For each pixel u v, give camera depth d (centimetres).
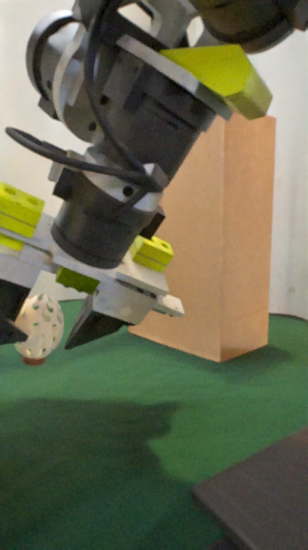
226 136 35.0
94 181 19.1
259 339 43.1
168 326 44.2
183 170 40.0
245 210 38.5
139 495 17.9
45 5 71.2
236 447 22.1
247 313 40.7
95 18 15.5
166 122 17.1
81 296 81.8
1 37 65.9
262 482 12.6
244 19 15.6
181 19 21.2
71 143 76.8
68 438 23.3
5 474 19.6
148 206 20.4
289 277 62.0
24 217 19.6
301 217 58.4
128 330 51.3
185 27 21.5
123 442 22.8
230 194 36.2
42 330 26.3
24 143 15.5
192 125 17.7
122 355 40.4
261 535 10.3
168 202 42.2
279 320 57.9
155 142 17.6
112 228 20.3
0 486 18.6
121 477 19.4
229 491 12.2
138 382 32.6
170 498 17.7
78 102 19.8
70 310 67.8
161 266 26.5
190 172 39.1
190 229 39.6
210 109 17.5
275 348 42.7
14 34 67.4
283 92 59.1
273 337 47.6
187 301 41.1
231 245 37.3
